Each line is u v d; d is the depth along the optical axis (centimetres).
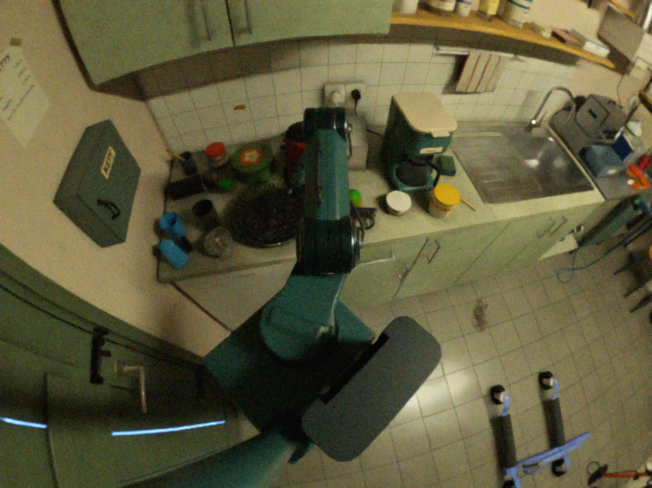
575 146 129.6
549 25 88.7
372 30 63.5
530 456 129.3
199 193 107.9
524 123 140.6
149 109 96.2
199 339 119.4
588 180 120.3
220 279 103.5
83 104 55.2
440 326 173.5
